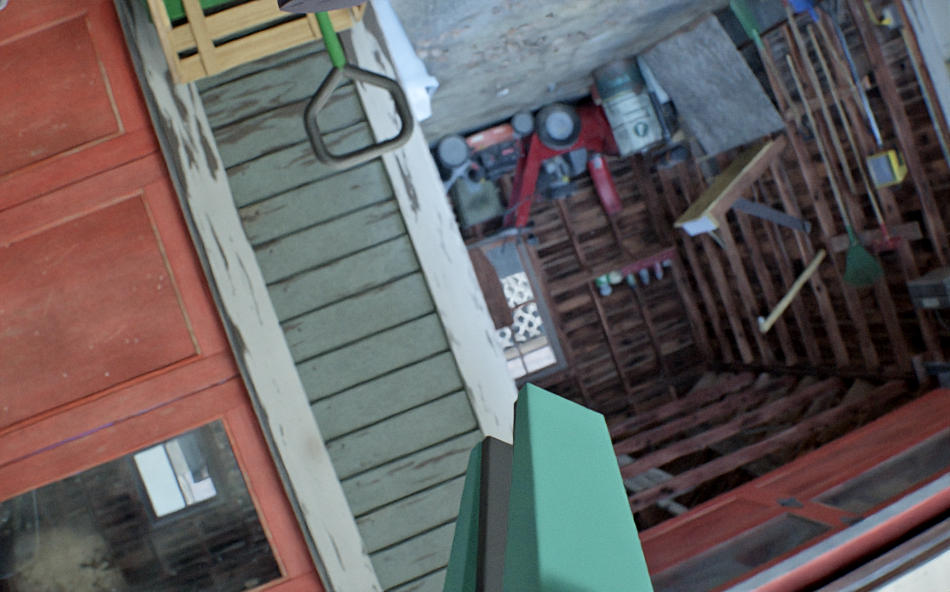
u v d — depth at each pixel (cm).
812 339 791.5
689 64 742.9
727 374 961.5
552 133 904.7
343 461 229.1
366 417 230.7
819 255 732.1
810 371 798.4
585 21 583.6
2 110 229.2
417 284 233.4
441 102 687.6
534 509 12.2
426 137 831.2
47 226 229.7
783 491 445.3
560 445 13.6
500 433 233.2
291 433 224.6
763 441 660.4
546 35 581.8
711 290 948.7
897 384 681.3
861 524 266.7
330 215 230.9
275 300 227.4
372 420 231.0
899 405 681.9
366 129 232.4
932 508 277.6
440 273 232.0
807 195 731.9
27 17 229.7
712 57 719.5
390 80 136.6
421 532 232.2
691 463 904.5
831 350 774.8
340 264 230.1
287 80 229.7
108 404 230.6
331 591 230.8
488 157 894.2
